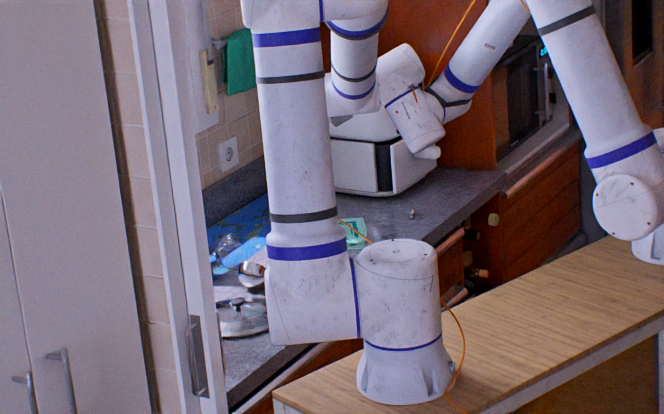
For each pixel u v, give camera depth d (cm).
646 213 314.7
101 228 264.0
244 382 307.5
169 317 276.5
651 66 478.0
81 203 258.5
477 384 288.9
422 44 416.1
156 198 267.9
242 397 307.5
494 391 285.5
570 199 467.0
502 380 289.5
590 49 316.1
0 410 245.9
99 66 258.8
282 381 320.9
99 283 265.2
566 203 464.3
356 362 302.8
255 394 313.4
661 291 322.4
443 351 287.9
